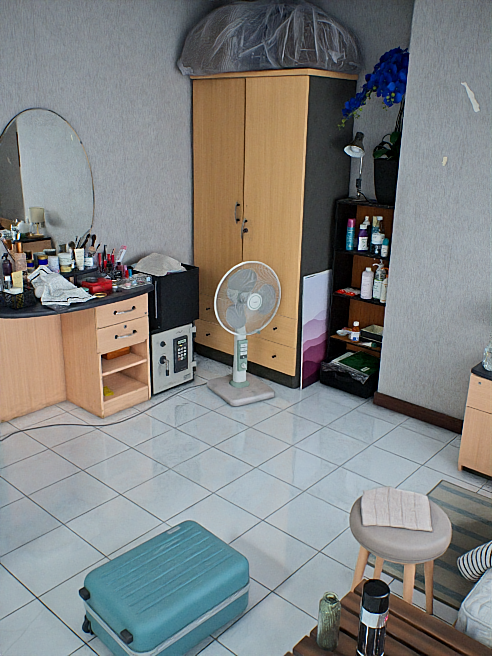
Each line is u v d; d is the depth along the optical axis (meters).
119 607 1.898
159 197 4.004
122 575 2.018
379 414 3.665
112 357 3.680
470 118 3.043
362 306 4.066
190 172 4.157
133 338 3.567
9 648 2.007
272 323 3.955
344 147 3.793
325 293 3.974
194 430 3.429
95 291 3.401
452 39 3.016
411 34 3.144
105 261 3.674
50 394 3.658
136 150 3.785
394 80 3.280
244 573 2.093
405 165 3.324
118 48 3.533
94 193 3.629
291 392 3.934
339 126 3.705
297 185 3.584
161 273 3.662
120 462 3.097
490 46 2.909
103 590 1.963
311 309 3.889
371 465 3.120
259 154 3.718
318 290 3.907
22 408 3.536
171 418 3.560
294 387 3.979
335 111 3.641
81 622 2.116
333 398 3.862
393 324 3.592
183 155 4.077
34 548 2.471
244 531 2.601
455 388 3.422
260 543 2.529
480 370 2.902
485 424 2.918
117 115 3.628
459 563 1.950
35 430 3.391
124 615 1.872
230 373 4.205
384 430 3.477
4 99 3.110
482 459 2.968
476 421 2.945
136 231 3.925
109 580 2.002
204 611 1.987
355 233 3.977
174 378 3.910
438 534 1.941
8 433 3.353
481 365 2.962
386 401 3.726
